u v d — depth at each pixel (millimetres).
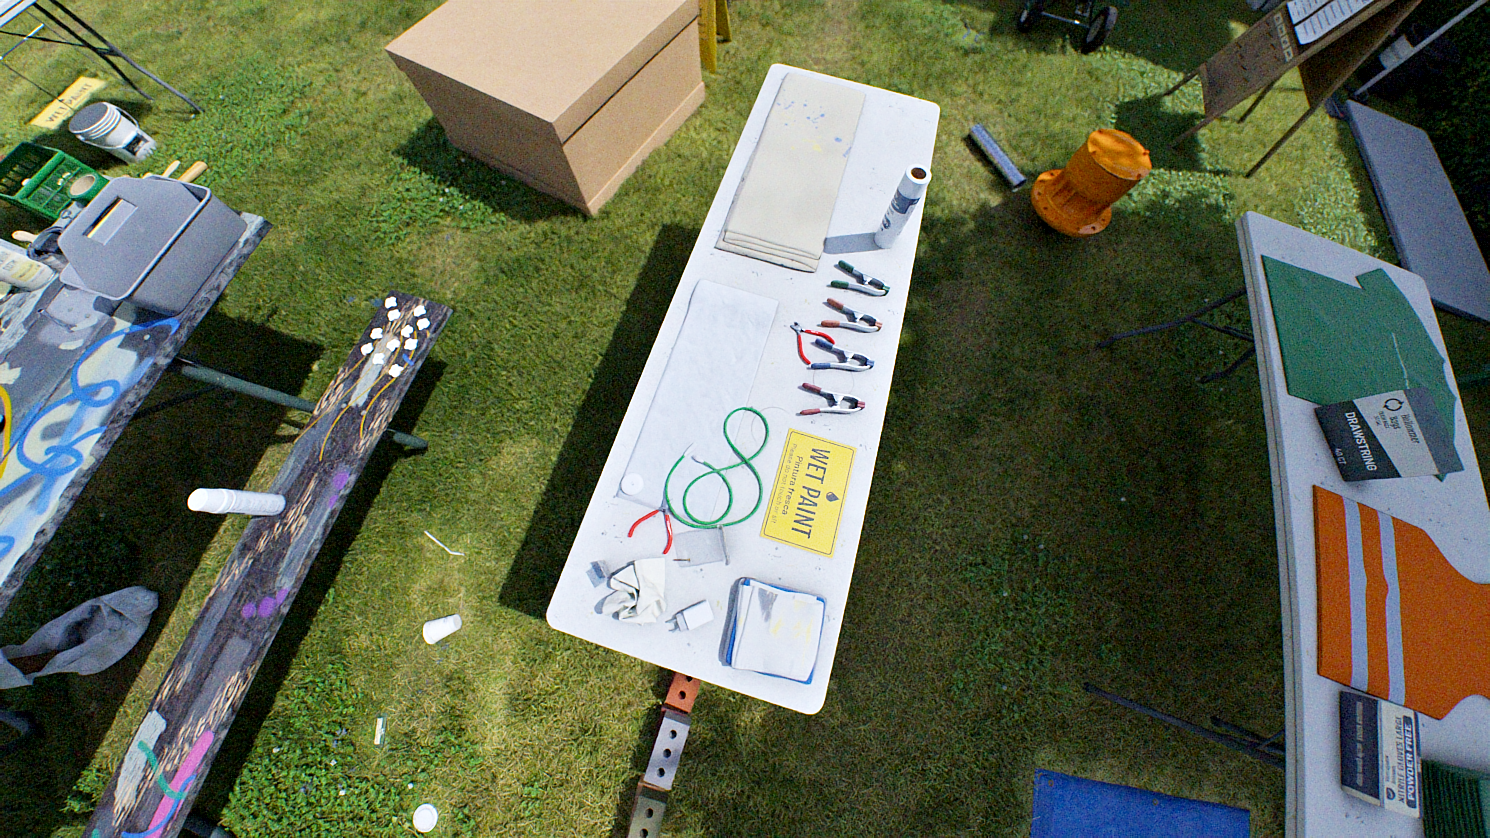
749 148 1212
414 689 1380
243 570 1073
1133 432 1710
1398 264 2152
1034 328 1860
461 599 1473
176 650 1375
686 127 2225
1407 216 2205
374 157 2087
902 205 962
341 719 1318
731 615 825
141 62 2303
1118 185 1650
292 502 1134
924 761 1361
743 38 2437
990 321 1902
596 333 1779
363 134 2136
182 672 988
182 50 2350
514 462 1636
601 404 1686
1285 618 875
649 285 1905
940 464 1681
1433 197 2284
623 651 799
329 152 2085
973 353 1849
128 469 1569
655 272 1923
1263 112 2439
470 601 1475
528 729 1350
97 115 1951
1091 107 2381
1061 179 1866
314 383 1697
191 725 952
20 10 1470
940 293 1909
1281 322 1086
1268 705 1407
